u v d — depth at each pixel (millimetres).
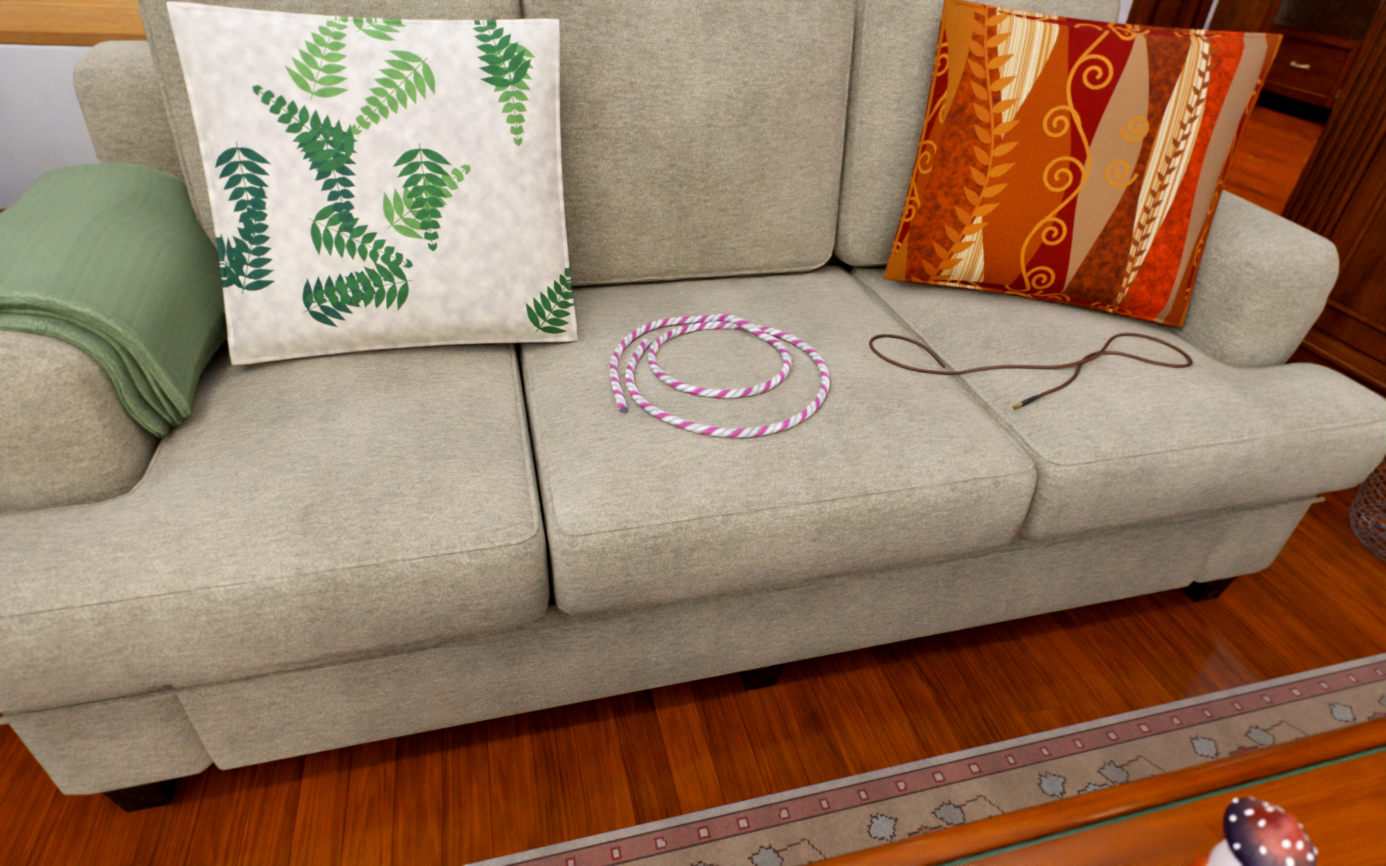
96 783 948
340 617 830
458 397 1054
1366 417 1135
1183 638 1373
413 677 978
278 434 958
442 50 1000
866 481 960
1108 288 1269
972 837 546
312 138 963
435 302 1063
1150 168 1185
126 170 1106
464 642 961
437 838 1038
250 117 951
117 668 794
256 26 949
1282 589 1482
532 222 1081
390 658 942
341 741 1015
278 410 996
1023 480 1000
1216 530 1248
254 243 988
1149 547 1227
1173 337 1307
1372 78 1811
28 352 812
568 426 1021
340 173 978
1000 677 1289
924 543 1007
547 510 915
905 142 1346
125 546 806
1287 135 4402
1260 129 4492
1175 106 1162
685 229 1314
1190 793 581
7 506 881
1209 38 1170
